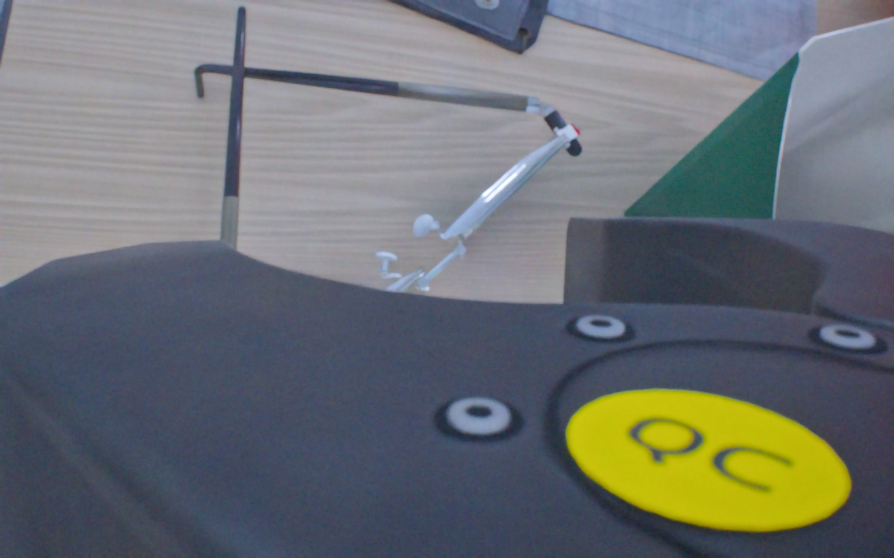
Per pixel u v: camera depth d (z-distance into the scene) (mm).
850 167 273
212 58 270
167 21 271
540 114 266
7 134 246
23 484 52
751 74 324
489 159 284
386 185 271
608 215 288
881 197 266
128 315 57
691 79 317
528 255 276
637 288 108
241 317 56
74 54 259
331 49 282
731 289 91
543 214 282
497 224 276
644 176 297
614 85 307
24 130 247
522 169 286
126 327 54
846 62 210
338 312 58
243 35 239
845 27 347
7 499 56
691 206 237
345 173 269
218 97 266
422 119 282
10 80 251
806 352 51
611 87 307
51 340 52
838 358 50
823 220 286
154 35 268
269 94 271
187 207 252
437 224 249
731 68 323
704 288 96
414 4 293
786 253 80
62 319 57
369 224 265
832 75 218
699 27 325
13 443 52
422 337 53
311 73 248
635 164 298
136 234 246
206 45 271
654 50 317
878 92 254
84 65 259
